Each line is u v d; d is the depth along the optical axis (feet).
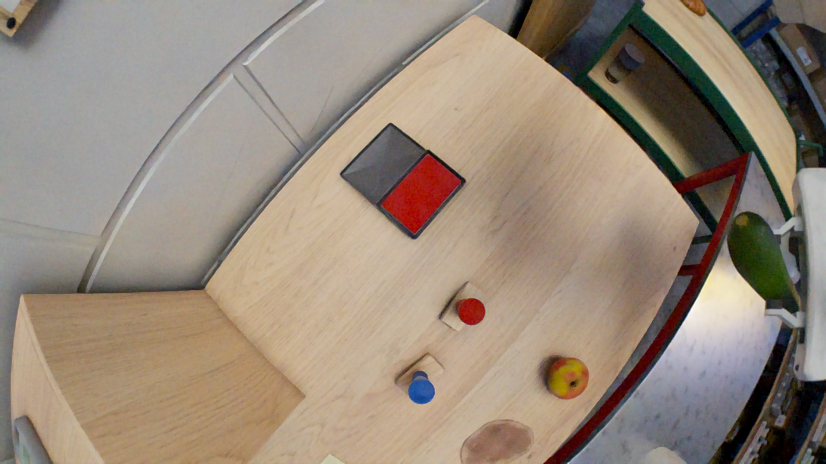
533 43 2.652
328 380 1.284
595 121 1.415
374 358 1.295
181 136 0.735
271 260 1.338
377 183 1.363
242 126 0.947
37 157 0.318
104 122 0.462
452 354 1.297
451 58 1.446
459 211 1.361
